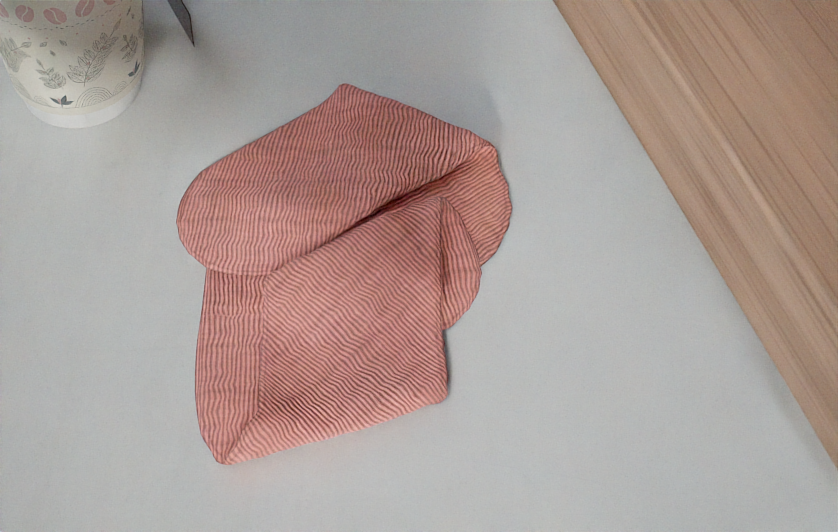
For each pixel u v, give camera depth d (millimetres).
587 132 755
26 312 679
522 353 664
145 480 620
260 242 699
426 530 604
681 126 379
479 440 634
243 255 695
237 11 815
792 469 622
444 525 606
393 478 621
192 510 610
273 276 679
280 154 740
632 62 399
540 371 658
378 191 708
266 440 617
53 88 726
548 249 704
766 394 648
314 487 618
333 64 788
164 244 706
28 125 758
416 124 739
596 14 416
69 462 625
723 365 659
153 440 633
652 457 627
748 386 651
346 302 670
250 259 693
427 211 692
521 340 669
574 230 712
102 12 695
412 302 669
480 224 711
